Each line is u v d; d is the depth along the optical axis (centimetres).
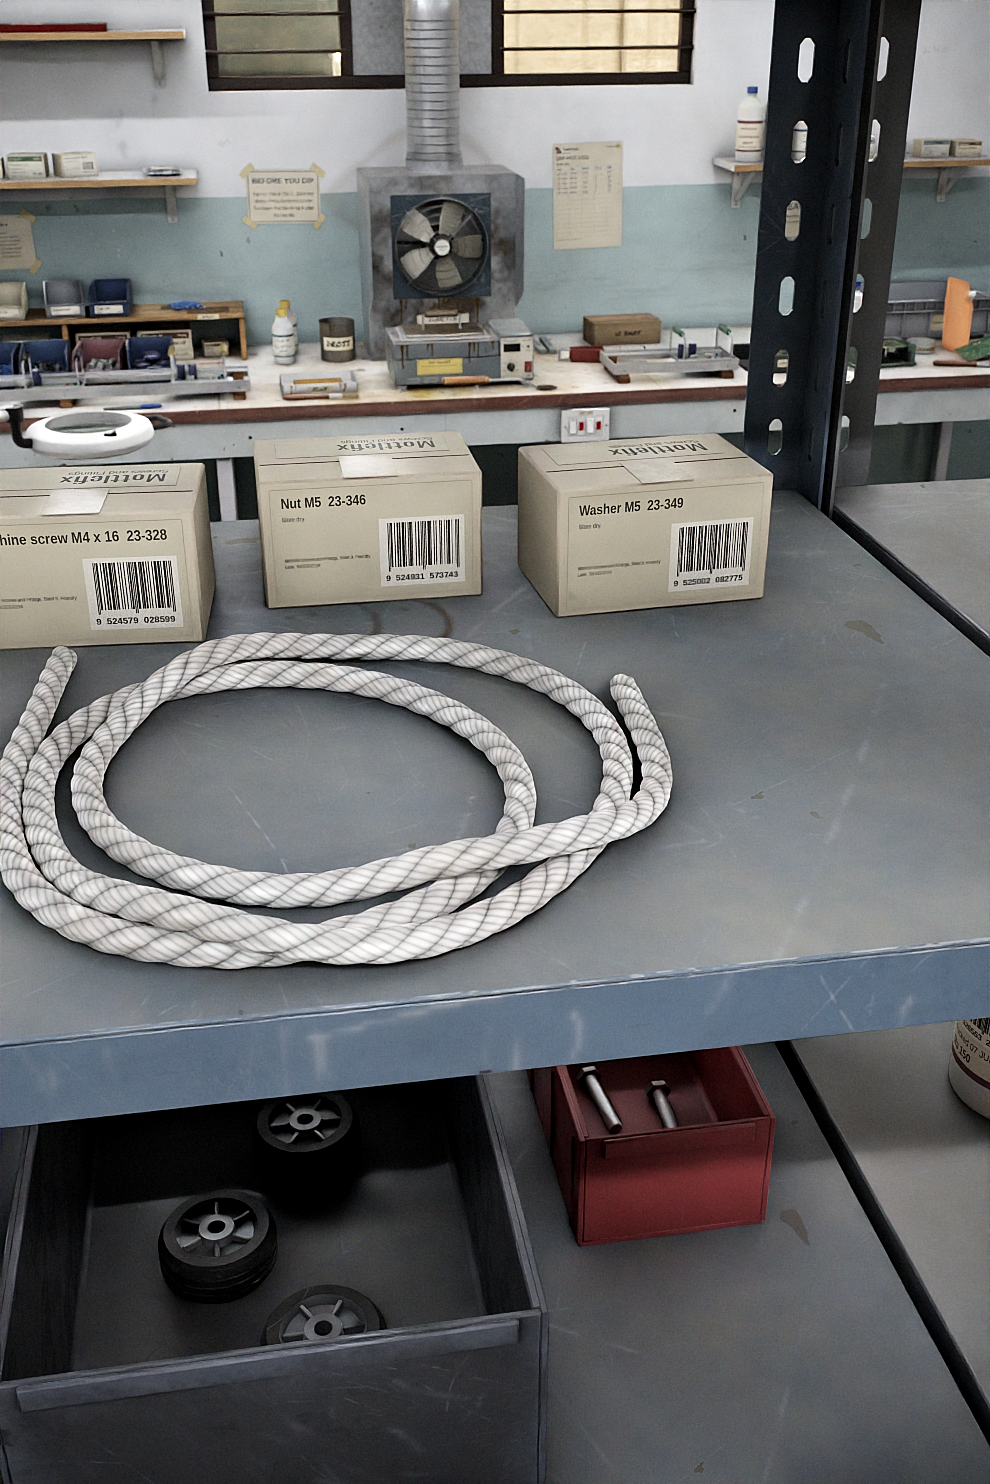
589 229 453.0
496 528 78.7
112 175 414.0
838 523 81.5
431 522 68.0
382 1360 57.0
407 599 69.6
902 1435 70.1
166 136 422.4
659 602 68.4
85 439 226.2
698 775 54.2
